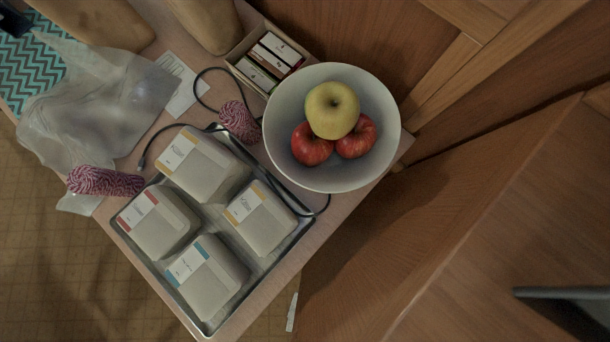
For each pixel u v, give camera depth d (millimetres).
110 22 393
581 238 164
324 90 253
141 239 346
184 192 403
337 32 373
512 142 219
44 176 1248
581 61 188
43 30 479
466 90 267
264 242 338
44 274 1150
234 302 366
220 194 334
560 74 204
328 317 261
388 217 361
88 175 314
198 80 446
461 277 162
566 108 186
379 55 344
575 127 180
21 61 466
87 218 1195
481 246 166
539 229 166
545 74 212
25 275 1152
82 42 386
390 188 511
